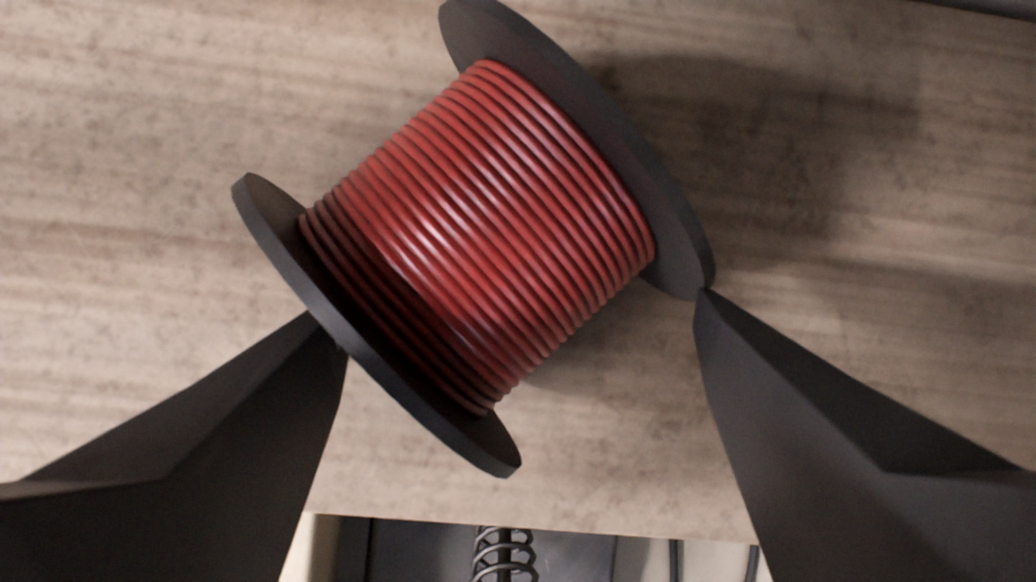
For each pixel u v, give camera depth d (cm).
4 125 16.3
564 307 12.0
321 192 17.2
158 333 16.8
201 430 8.1
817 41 18.6
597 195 11.2
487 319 11.2
